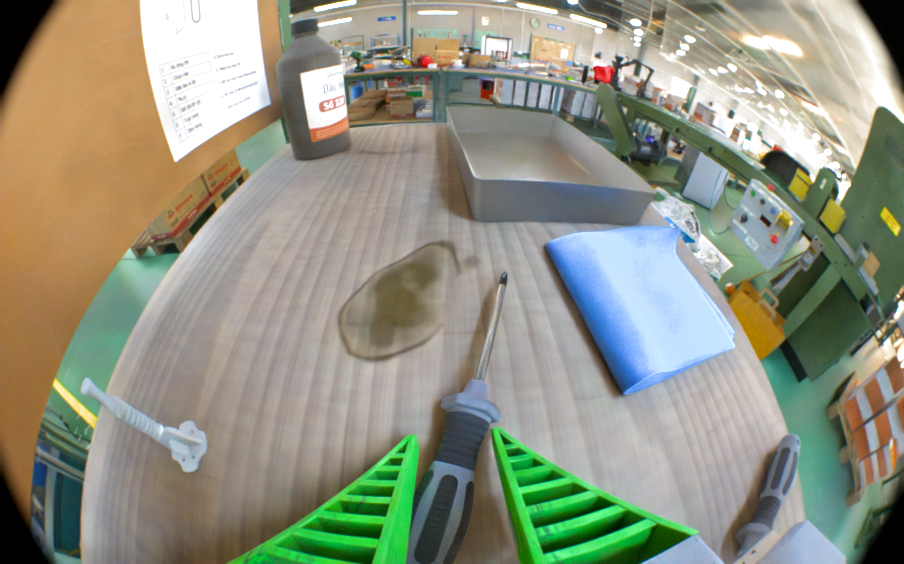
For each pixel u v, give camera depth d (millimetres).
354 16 5893
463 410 110
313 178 301
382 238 220
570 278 182
